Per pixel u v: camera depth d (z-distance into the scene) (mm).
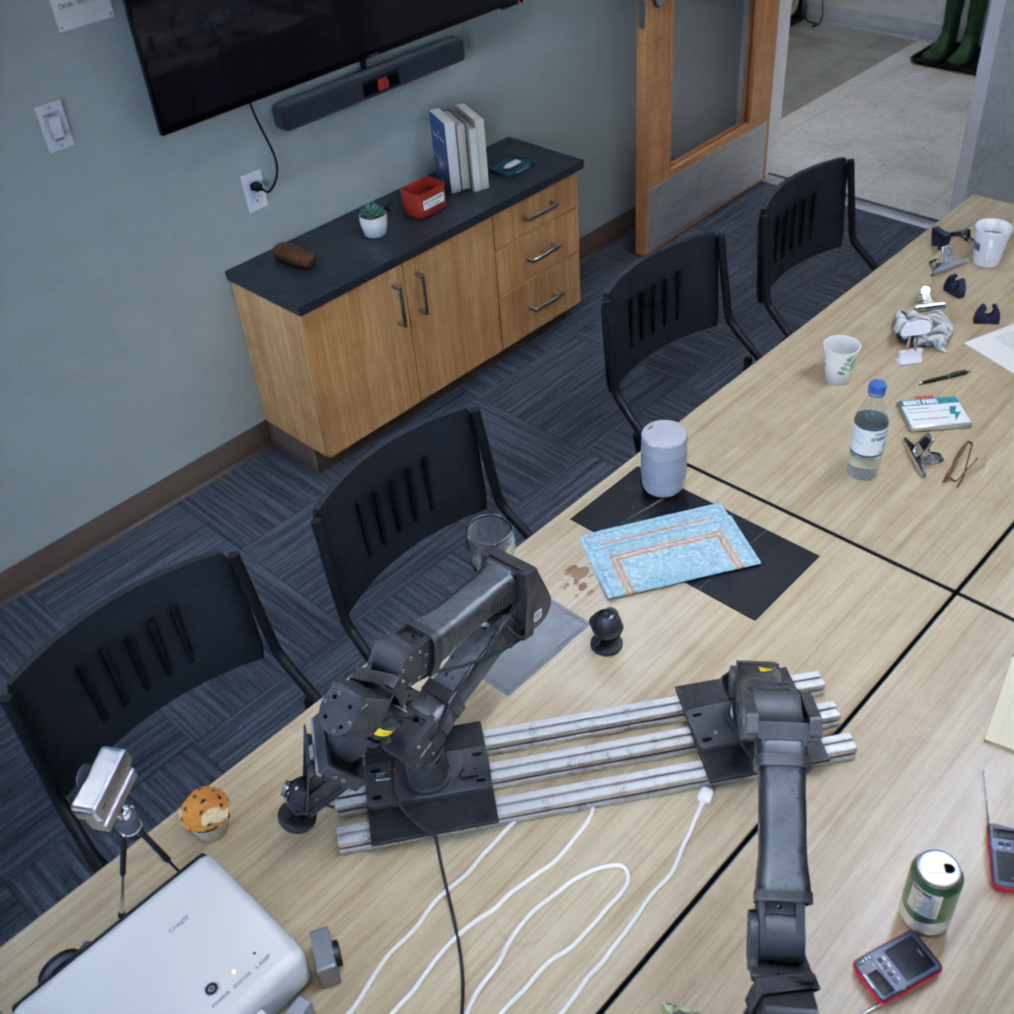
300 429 3447
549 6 3791
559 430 3619
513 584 1587
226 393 3430
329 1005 1440
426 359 3552
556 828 1624
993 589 1943
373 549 2228
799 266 4365
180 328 3207
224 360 3372
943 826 1589
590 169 4319
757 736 1284
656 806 1643
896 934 1469
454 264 3469
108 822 1413
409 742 1543
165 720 2773
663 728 1752
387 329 3364
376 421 3495
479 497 2385
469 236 3468
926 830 1585
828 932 1476
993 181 4279
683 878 1550
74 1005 1366
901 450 2259
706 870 1557
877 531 2076
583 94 4108
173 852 1631
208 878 1491
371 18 3169
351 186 3465
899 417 2346
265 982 1377
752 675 1524
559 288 3924
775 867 1233
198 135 2999
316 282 3148
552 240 3785
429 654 1491
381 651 1468
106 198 2876
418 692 1490
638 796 1646
